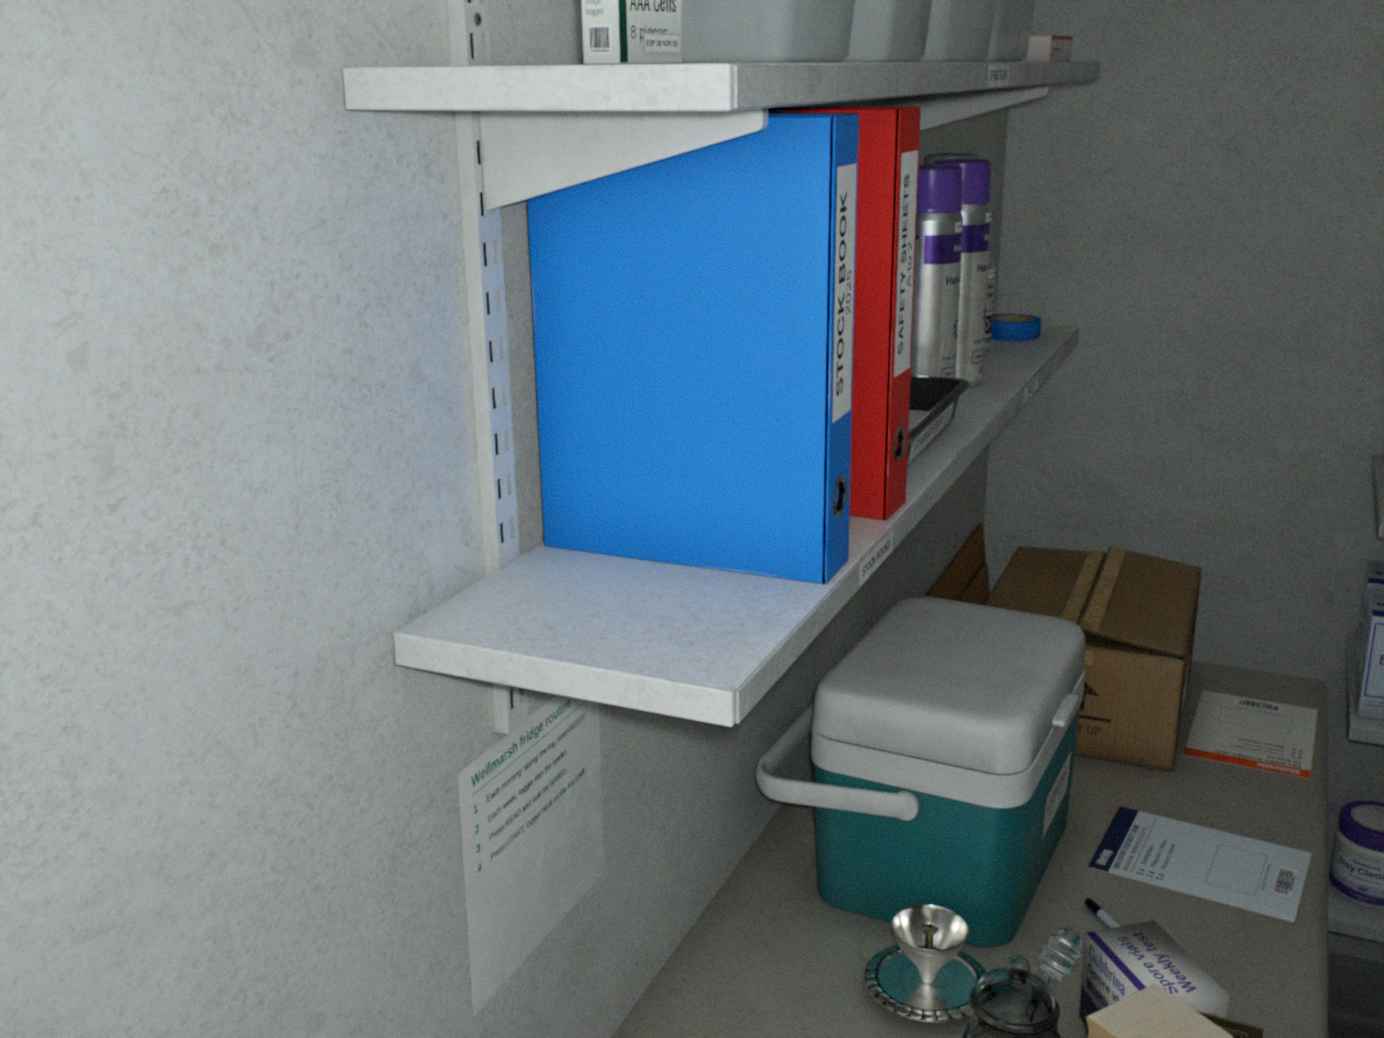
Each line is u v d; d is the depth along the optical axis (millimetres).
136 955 695
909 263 1009
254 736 757
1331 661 2432
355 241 789
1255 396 2354
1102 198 2360
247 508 731
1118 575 1896
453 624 853
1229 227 2294
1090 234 2385
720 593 899
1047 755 1387
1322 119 2195
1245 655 2489
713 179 859
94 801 658
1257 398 2354
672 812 1331
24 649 611
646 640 826
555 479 970
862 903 1423
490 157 872
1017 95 1610
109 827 669
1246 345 2336
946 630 1513
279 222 729
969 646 1471
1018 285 2459
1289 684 1953
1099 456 2490
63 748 637
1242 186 2269
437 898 952
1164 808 1631
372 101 739
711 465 918
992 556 2627
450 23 847
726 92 658
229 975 762
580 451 955
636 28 735
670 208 876
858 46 1588
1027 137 2381
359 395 808
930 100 1652
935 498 1146
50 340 605
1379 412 2285
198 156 672
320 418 778
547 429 961
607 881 1210
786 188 843
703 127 810
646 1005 1297
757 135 840
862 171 969
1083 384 2464
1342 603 2396
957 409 1375
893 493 1046
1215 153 2270
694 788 1378
